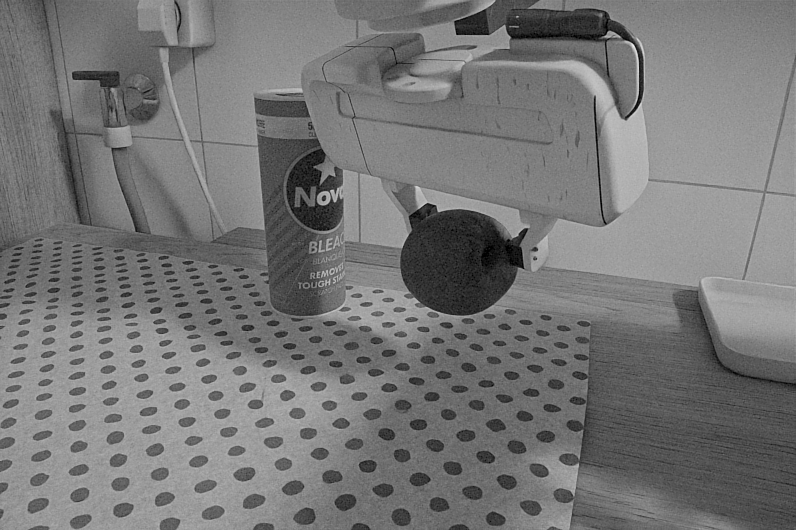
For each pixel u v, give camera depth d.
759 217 0.522
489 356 0.426
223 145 0.678
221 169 0.691
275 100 0.413
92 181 0.763
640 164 0.252
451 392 0.383
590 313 0.504
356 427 0.351
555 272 0.589
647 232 0.561
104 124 0.645
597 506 0.298
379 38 0.330
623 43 0.216
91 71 0.634
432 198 0.619
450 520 0.284
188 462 0.319
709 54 0.487
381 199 0.639
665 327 0.482
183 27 0.592
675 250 0.559
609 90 0.228
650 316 0.500
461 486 0.307
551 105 0.238
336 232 0.466
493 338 0.454
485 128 0.273
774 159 0.500
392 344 0.441
